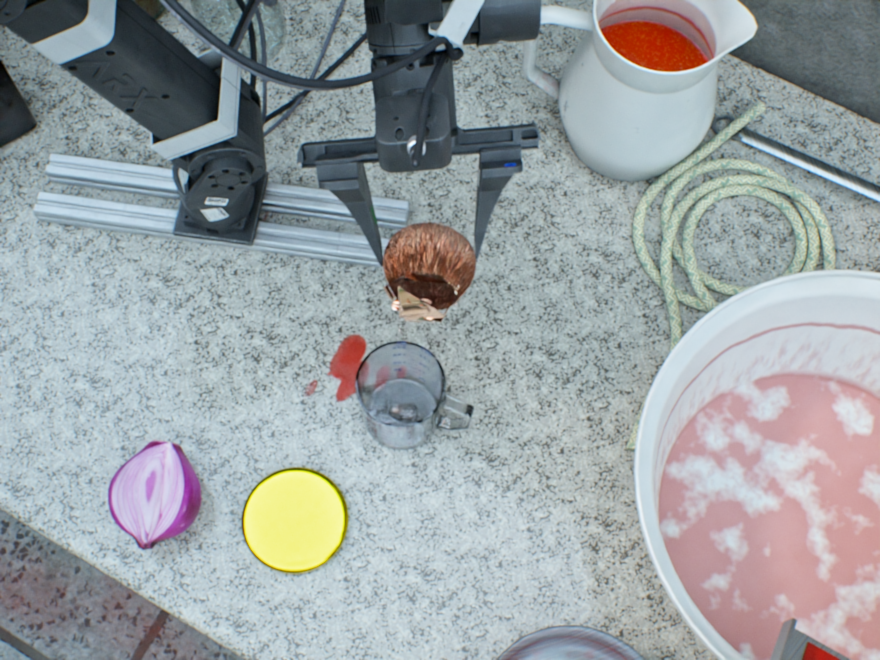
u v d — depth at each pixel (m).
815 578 0.886
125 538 0.896
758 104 1.030
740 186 1.007
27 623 1.649
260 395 0.941
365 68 1.059
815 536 0.898
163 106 0.788
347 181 0.783
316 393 0.942
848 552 0.894
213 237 0.964
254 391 0.942
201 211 0.928
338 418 0.934
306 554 0.883
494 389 0.945
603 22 0.966
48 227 0.995
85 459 0.919
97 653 1.634
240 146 0.846
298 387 0.944
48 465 0.917
